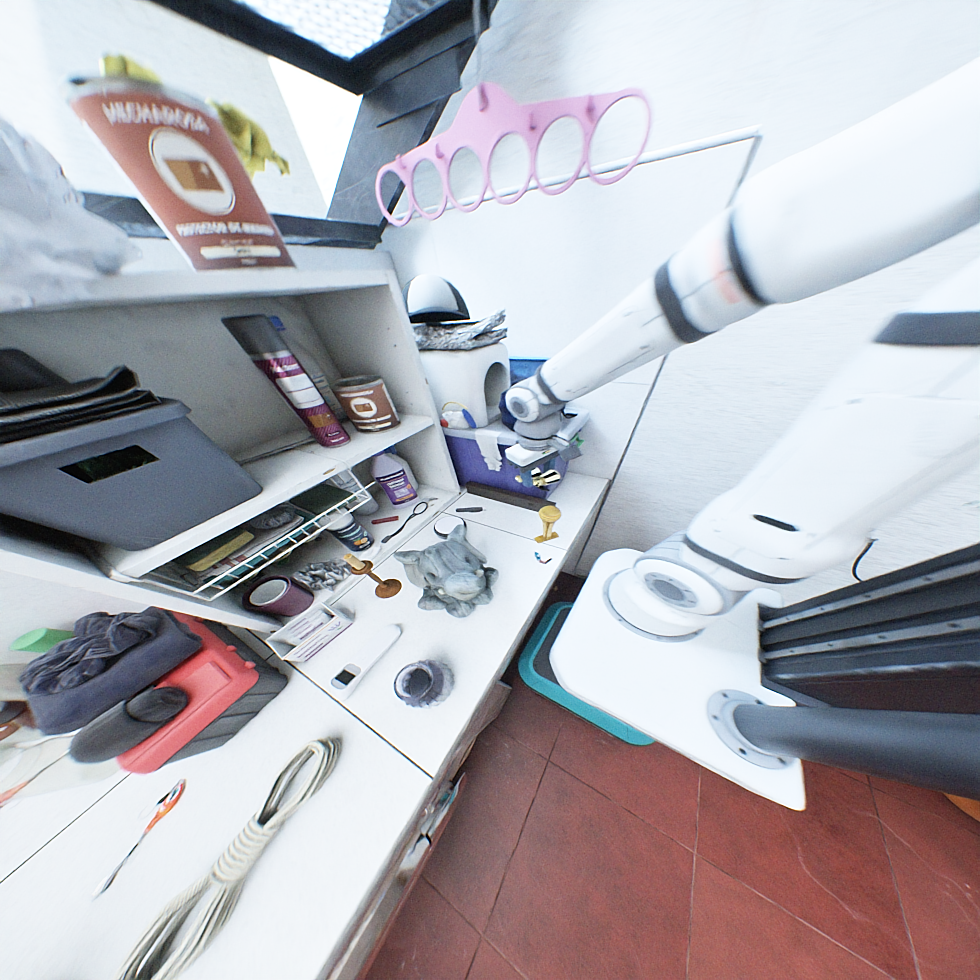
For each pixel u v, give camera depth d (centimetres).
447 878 77.6
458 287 61.2
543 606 141.0
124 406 29.5
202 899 29.6
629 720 35.1
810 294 15.3
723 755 31.5
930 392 13.0
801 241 13.4
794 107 30.8
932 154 10.3
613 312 22.6
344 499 54.9
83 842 33.5
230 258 28.7
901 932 66.8
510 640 49.1
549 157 41.5
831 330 42.4
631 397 63.6
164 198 25.1
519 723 104.0
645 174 38.6
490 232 51.1
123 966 24.5
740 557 24.8
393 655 48.4
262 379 51.3
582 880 75.8
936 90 9.9
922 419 13.6
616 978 64.8
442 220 52.9
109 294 22.5
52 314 32.4
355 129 45.5
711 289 16.6
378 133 44.7
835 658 30.1
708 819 82.6
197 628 44.4
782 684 36.7
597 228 44.8
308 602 55.0
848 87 28.8
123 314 36.4
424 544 69.4
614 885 74.8
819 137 31.5
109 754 29.3
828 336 43.0
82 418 25.9
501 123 33.7
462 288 61.0
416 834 49.4
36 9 62.1
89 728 29.4
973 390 12.2
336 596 58.7
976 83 9.3
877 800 83.2
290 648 49.6
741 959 65.6
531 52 35.4
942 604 23.4
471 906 73.8
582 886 75.0
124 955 27.3
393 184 49.0
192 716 33.9
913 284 36.2
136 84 20.8
